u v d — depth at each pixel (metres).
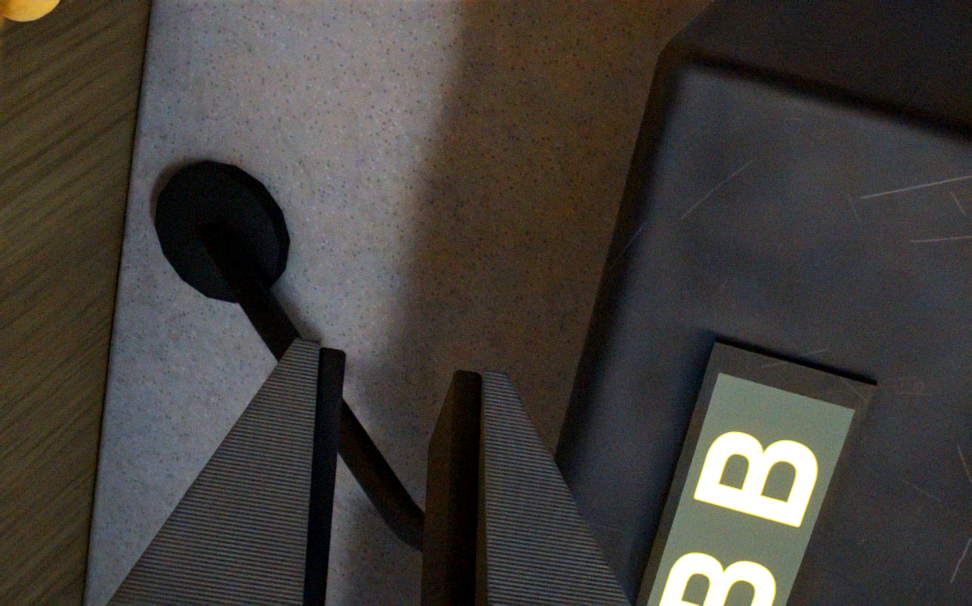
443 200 0.432
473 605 0.141
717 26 0.319
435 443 0.157
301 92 0.436
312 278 0.455
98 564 0.523
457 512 0.146
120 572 0.521
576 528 0.144
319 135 0.439
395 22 0.419
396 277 0.445
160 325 0.480
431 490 0.155
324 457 0.146
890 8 0.338
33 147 0.424
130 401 0.494
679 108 0.313
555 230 0.423
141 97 0.456
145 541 0.512
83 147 0.444
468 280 0.438
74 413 0.489
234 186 0.447
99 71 0.437
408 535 0.402
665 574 0.353
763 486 0.341
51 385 0.473
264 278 0.454
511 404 0.152
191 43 0.443
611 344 0.336
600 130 0.409
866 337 0.325
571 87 0.408
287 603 0.133
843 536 0.345
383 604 0.487
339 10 0.424
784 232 0.319
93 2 0.423
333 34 0.427
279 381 0.148
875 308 0.323
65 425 0.487
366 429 0.466
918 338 0.324
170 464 0.497
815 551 0.345
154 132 0.457
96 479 0.512
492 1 0.408
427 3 0.414
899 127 0.308
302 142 0.441
